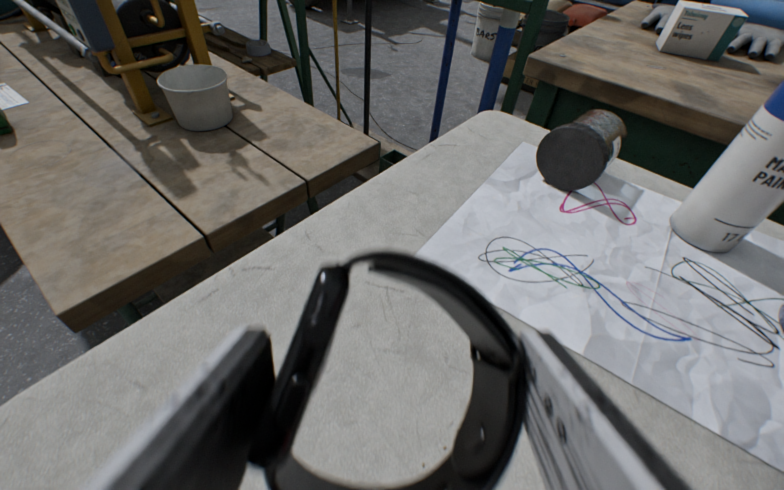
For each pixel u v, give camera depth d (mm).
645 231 422
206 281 336
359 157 759
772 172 333
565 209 440
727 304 354
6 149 684
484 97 1169
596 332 323
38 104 804
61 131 736
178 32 779
